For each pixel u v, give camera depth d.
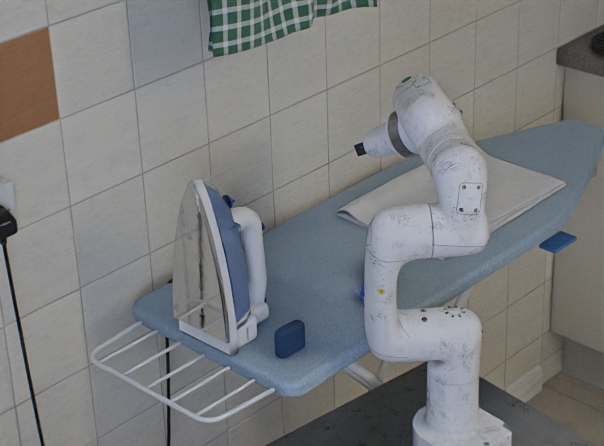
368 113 2.878
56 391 2.481
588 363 3.735
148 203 2.504
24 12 2.190
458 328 2.231
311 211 2.731
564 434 2.441
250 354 2.316
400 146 2.331
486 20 3.078
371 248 2.129
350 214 2.704
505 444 2.326
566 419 3.624
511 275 3.478
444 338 2.228
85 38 2.290
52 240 2.369
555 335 3.730
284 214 2.782
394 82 2.909
